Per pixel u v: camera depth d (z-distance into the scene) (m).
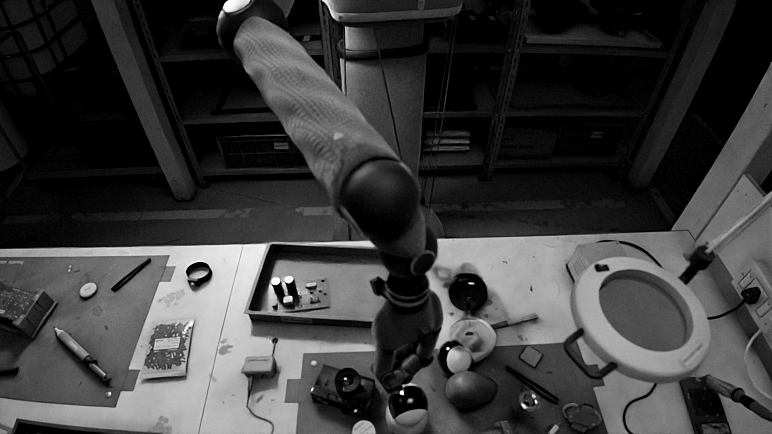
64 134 2.585
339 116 0.481
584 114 2.192
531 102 2.177
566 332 0.919
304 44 1.924
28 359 0.849
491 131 2.248
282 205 2.347
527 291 0.996
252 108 2.153
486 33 1.924
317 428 0.776
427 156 2.468
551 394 0.812
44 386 0.808
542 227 2.232
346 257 1.063
